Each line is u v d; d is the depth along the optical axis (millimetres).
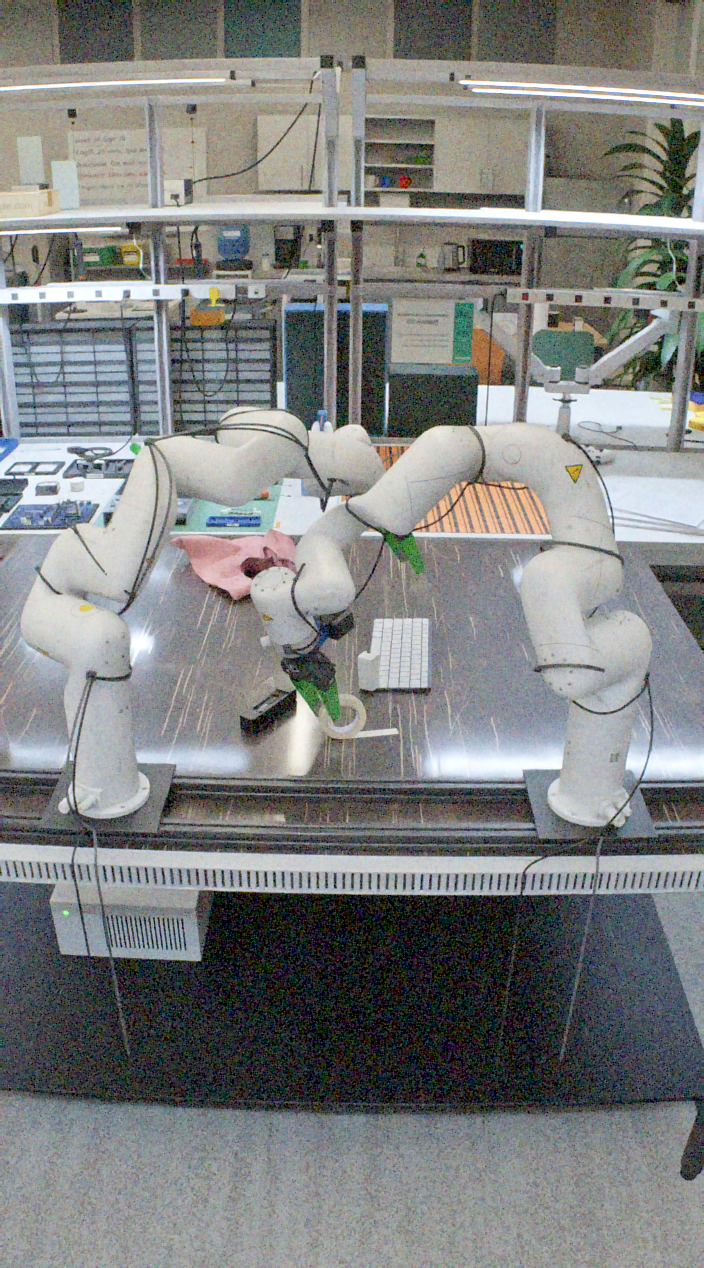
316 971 2093
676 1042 1906
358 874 1434
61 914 2057
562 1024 1958
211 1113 2010
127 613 2173
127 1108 2011
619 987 2047
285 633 1532
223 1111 2015
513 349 3510
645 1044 1904
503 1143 1950
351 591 1488
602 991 2038
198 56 7308
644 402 4215
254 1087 1813
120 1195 1821
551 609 1309
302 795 1570
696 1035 1920
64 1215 1773
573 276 7457
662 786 1562
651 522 2820
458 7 7138
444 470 1397
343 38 7251
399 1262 1710
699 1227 1758
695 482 3223
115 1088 1796
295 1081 1828
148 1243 1730
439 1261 1712
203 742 1721
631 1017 1970
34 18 7154
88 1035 1910
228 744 1717
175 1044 1901
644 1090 1802
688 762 1677
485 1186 1858
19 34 7205
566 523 1348
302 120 7267
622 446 3602
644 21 6642
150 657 1994
